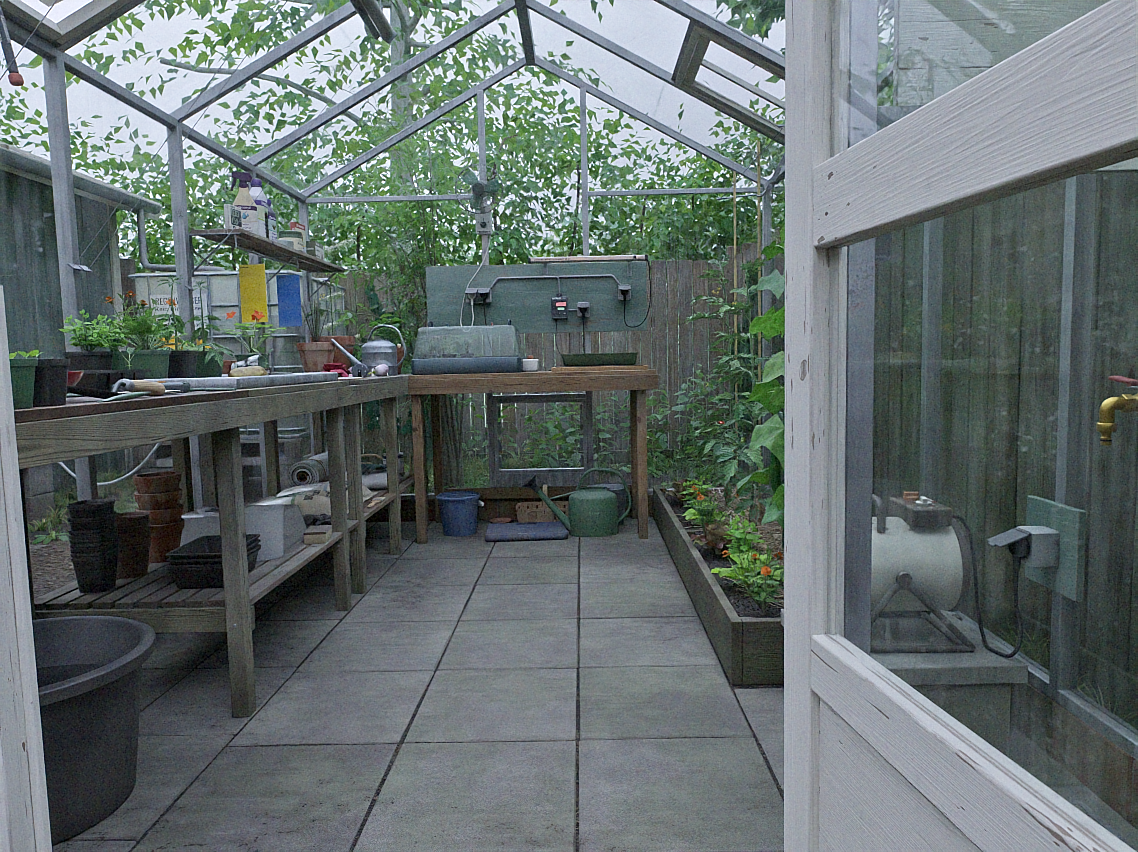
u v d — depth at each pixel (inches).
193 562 81.18
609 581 120.79
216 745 71.21
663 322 236.08
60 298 209.53
